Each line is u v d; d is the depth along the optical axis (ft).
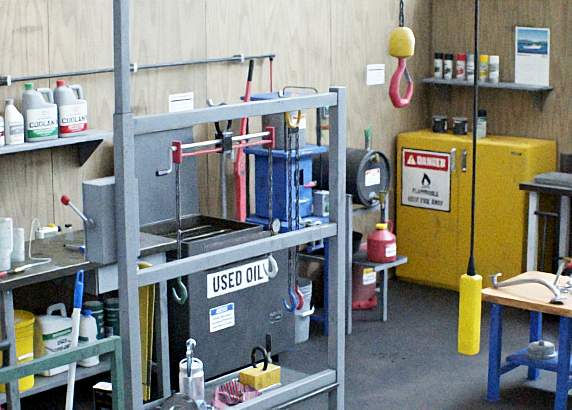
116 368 12.938
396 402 21.317
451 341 24.855
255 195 24.588
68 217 21.720
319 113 24.350
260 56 24.866
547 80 27.940
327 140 27.259
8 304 18.414
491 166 27.537
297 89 26.222
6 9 19.999
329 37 26.839
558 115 27.908
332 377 16.322
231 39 24.415
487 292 20.928
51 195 21.345
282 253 23.151
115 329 21.658
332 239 16.048
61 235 21.333
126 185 12.960
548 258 28.423
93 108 21.839
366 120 28.295
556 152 28.104
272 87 25.581
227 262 14.397
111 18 21.868
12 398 18.686
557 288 20.998
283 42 25.662
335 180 15.856
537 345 21.694
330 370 16.360
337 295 16.149
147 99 22.851
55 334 20.421
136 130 12.989
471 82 28.537
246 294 22.496
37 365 12.069
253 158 25.412
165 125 13.316
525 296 20.642
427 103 30.178
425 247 29.113
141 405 13.554
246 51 24.808
